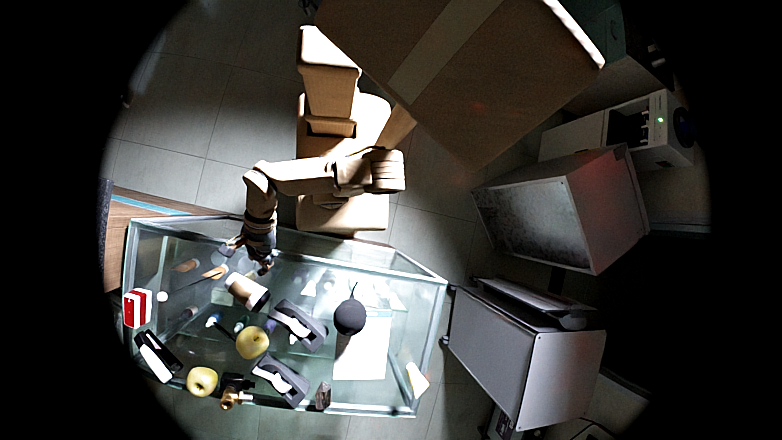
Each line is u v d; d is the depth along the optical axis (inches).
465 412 76.36
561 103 6.68
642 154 49.86
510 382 45.00
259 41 60.57
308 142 30.75
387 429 70.54
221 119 59.16
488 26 6.16
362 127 32.17
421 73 7.35
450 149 8.46
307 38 16.26
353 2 6.74
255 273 34.52
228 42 58.74
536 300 48.30
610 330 90.48
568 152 67.41
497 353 50.09
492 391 49.30
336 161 16.67
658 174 55.57
